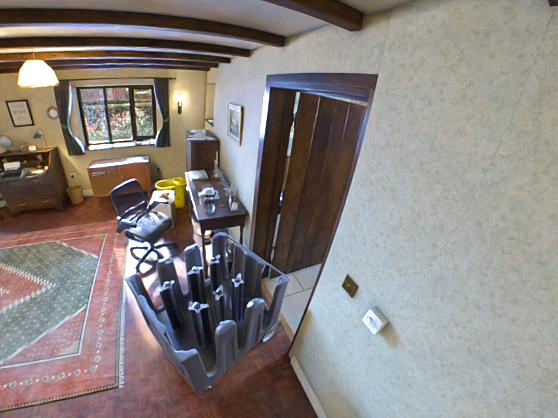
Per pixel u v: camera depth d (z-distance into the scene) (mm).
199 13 829
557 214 294
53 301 1663
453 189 503
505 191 383
